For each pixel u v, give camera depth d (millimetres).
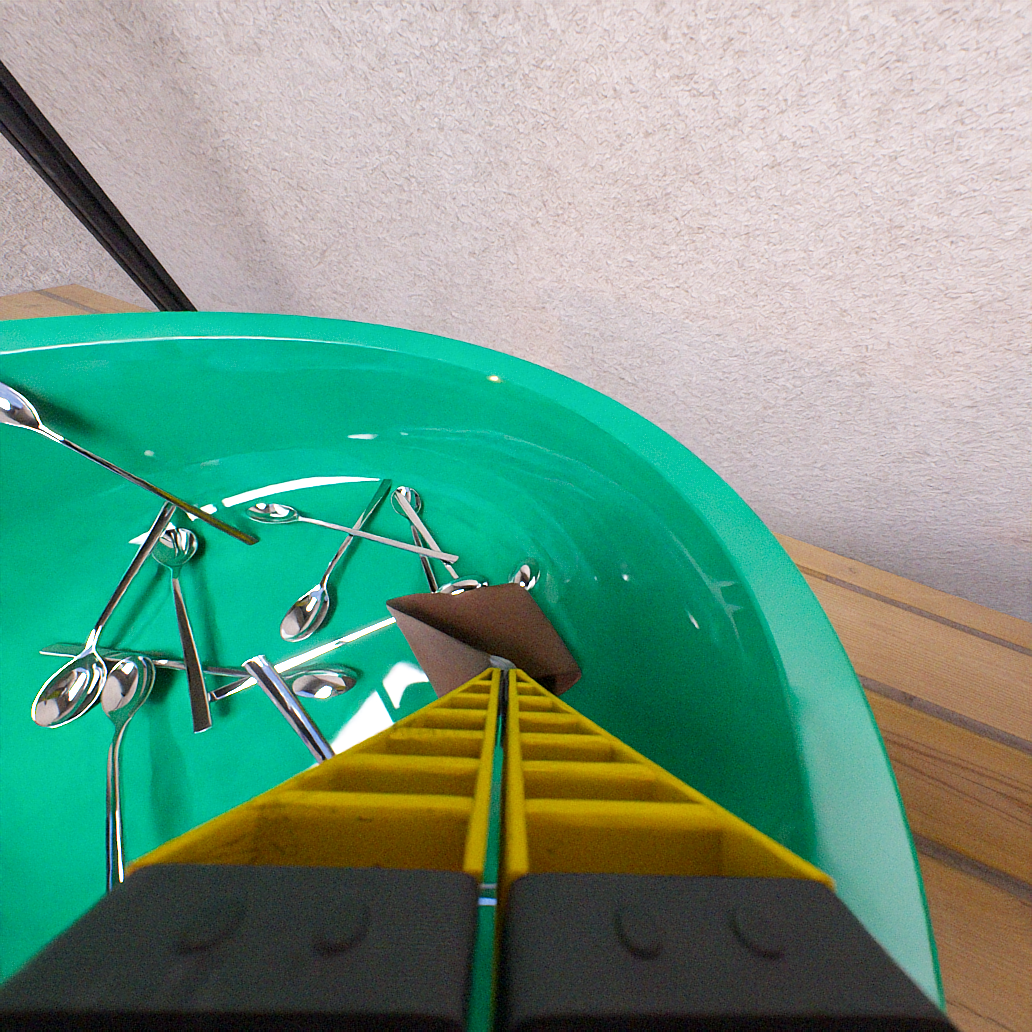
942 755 200
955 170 174
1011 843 177
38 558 175
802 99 172
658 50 175
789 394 302
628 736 138
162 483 205
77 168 208
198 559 203
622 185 224
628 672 157
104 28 255
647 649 153
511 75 201
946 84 155
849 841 77
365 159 266
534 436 200
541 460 207
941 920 155
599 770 61
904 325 233
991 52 146
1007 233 184
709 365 306
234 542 213
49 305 358
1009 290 202
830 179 191
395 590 208
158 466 201
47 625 170
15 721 148
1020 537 340
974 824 180
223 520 221
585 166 223
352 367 196
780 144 187
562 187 237
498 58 197
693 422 365
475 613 193
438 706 84
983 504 324
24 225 373
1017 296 203
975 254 195
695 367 312
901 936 67
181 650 173
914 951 65
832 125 175
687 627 138
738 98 179
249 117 270
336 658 180
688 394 339
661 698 135
